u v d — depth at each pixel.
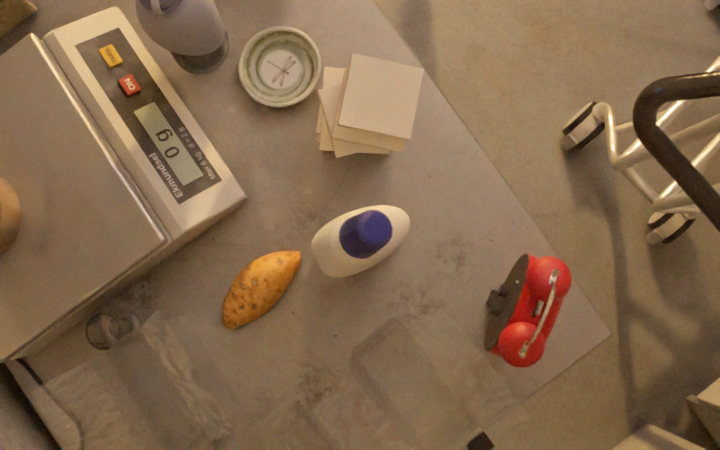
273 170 0.915
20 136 0.804
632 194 1.825
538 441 1.789
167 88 0.880
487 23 1.845
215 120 0.918
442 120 0.921
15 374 0.897
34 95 0.806
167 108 0.871
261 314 0.876
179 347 0.902
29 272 0.795
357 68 0.803
